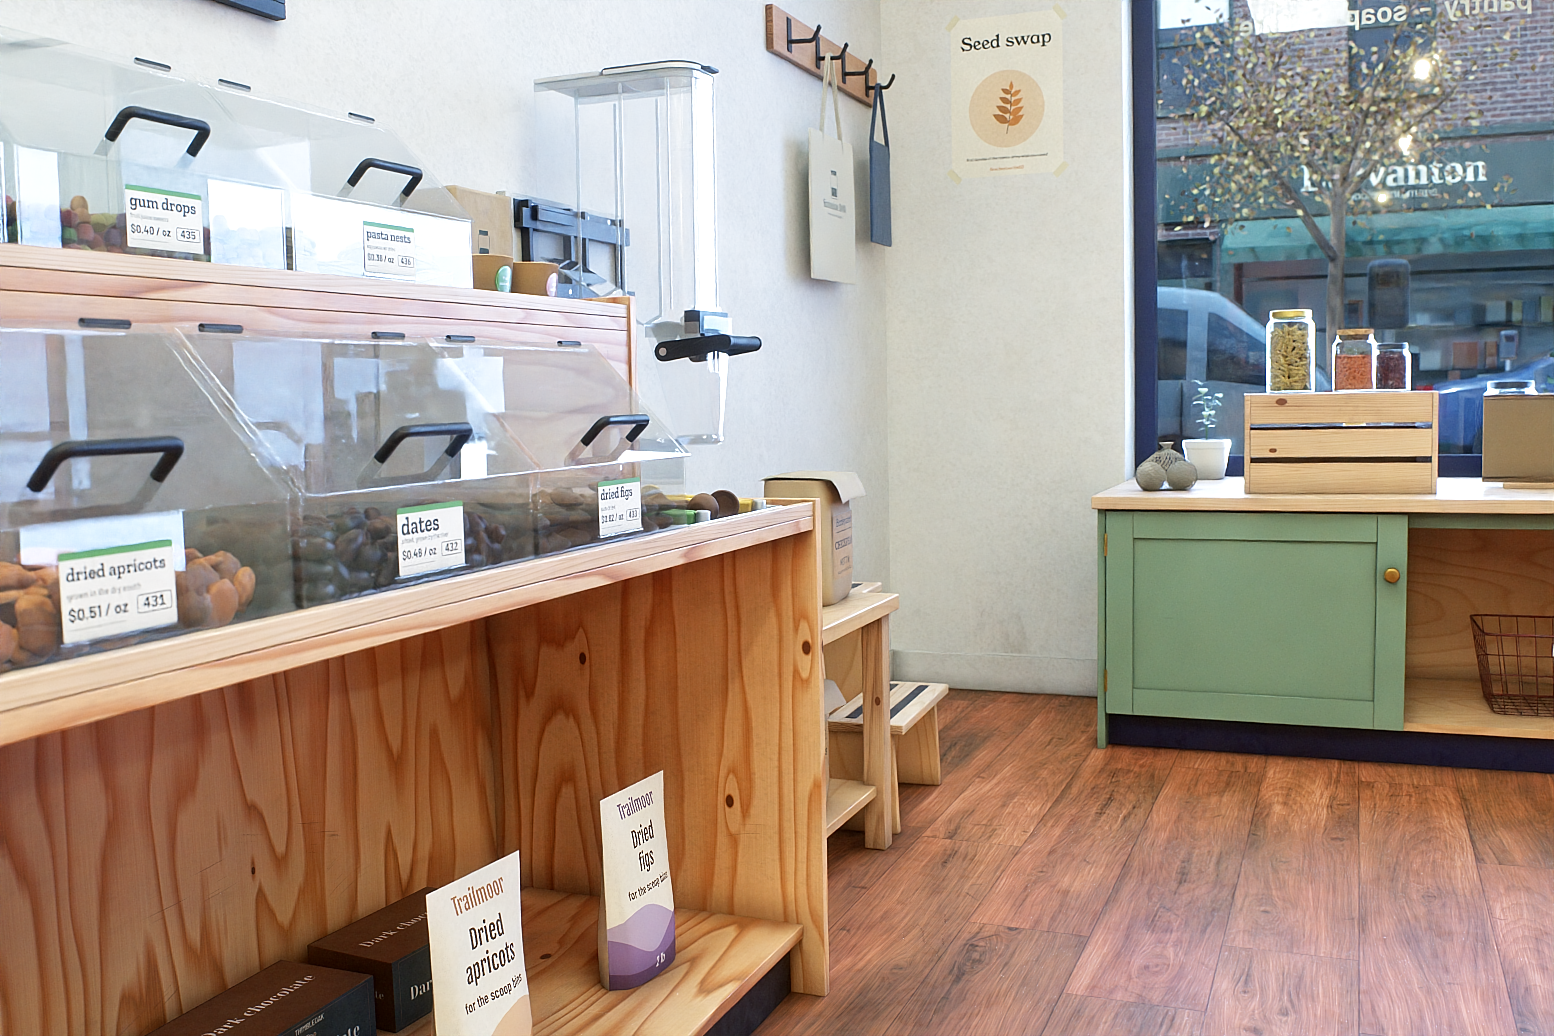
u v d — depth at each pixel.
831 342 3.449
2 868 1.301
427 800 1.920
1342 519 2.914
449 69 1.986
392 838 1.849
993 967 1.971
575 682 1.998
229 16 1.591
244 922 1.598
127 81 1.238
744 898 1.922
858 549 3.655
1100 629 3.141
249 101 1.406
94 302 1.097
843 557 2.411
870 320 3.722
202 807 1.538
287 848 1.664
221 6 1.579
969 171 3.716
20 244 1.033
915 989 1.904
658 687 1.945
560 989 1.694
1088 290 3.623
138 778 1.454
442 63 1.971
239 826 1.590
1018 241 3.683
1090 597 3.692
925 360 3.812
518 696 2.038
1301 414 3.021
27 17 1.341
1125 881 2.303
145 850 1.463
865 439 3.695
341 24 1.771
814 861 1.875
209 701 1.547
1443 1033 1.715
